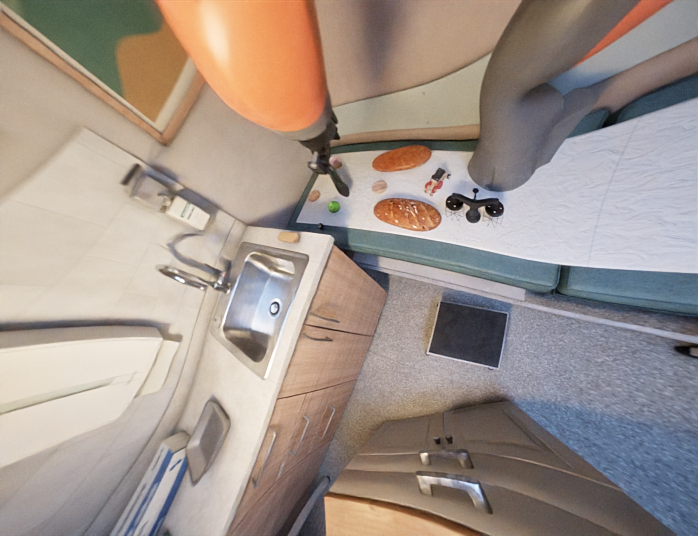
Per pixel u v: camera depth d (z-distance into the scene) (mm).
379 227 858
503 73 419
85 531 708
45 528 643
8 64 451
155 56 555
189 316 793
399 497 490
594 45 379
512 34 395
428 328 1288
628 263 473
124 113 516
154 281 646
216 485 601
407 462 629
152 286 643
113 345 523
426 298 1353
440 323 1058
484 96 469
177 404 784
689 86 559
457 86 636
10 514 591
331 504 526
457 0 525
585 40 371
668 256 460
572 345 902
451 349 989
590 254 499
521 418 757
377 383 1319
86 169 494
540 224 569
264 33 128
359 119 931
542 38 376
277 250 788
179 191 651
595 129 598
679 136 527
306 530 1191
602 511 462
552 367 907
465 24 545
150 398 704
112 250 543
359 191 966
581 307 929
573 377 874
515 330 1027
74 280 512
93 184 503
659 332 711
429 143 875
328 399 1018
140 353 574
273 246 813
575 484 504
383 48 620
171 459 646
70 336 492
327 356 904
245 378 684
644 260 468
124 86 521
